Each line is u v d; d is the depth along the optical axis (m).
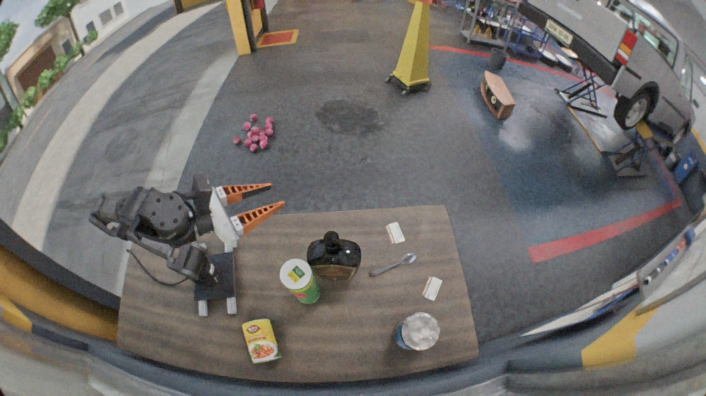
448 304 0.639
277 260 0.706
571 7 1.280
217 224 0.381
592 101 3.266
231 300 0.612
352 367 0.548
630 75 1.010
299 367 0.542
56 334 0.256
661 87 0.966
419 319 0.521
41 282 0.379
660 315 0.130
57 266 0.459
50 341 0.214
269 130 2.214
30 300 0.284
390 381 0.570
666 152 2.669
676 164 2.360
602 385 0.160
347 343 0.584
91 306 0.666
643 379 0.089
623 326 0.217
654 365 0.082
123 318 0.540
